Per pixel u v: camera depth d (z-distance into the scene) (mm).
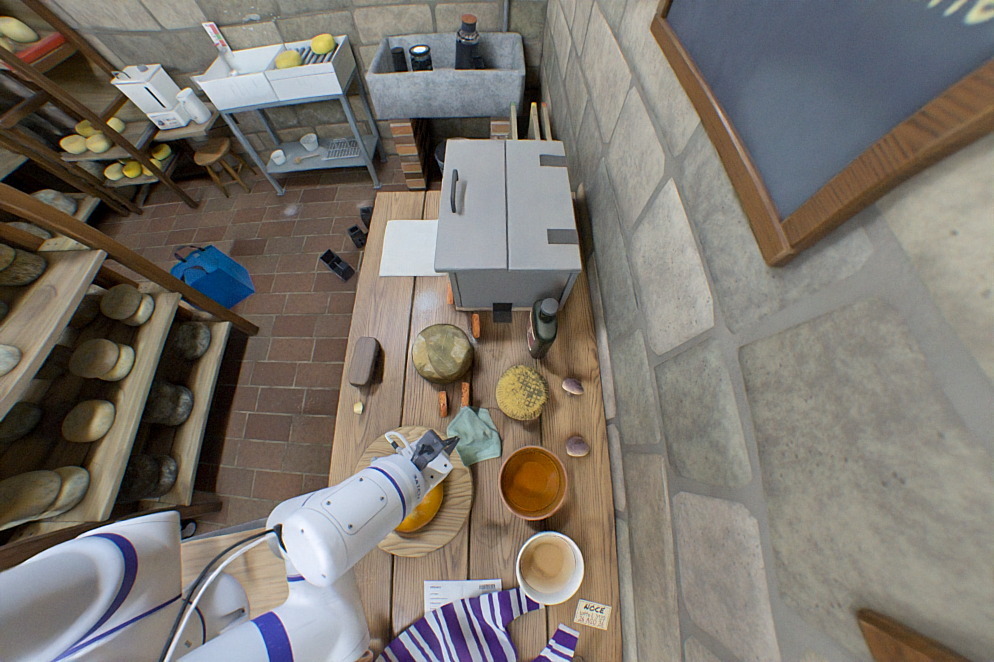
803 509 233
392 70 1596
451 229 683
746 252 315
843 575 195
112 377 979
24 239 835
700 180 388
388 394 765
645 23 485
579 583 570
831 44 194
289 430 1526
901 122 156
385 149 2207
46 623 343
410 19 1424
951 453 147
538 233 682
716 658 318
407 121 1597
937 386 154
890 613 169
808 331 241
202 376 1378
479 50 1561
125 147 1537
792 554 238
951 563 147
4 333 740
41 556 392
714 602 331
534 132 1253
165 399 1161
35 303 779
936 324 155
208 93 1376
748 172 285
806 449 237
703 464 383
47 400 986
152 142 1895
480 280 701
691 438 413
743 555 297
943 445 149
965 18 141
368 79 1326
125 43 1362
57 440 944
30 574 346
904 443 166
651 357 545
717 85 325
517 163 764
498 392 717
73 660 397
